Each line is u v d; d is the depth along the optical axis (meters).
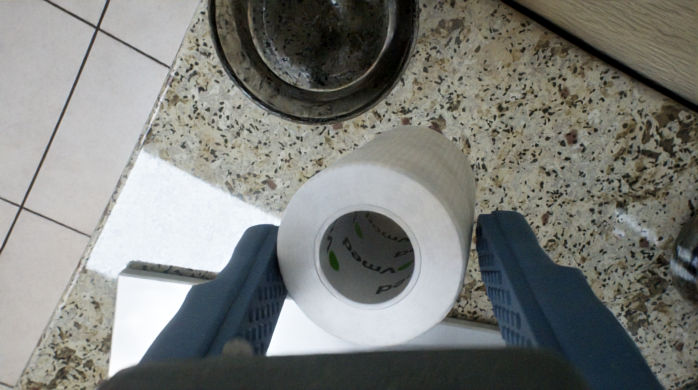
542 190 0.340
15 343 1.394
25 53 1.197
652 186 0.340
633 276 0.357
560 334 0.093
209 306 0.111
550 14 0.301
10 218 1.301
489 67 0.318
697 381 0.379
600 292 0.360
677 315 0.365
